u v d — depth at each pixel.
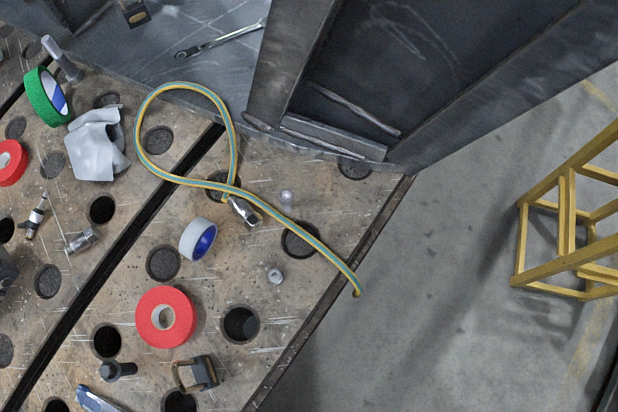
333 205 0.506
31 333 0.446
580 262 0.894
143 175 0.517
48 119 0.490
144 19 0.569
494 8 0.270
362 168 0.520
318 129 0.477
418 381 1.175
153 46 0.559
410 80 0.408
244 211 0.479
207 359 0.425
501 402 1.148
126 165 0.507
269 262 0.482
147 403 0.425
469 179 1.391
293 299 0.468
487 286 1.270
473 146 1.434
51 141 0.536
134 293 0.467
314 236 0.500
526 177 1.398
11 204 0.503
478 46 0.313
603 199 1.375
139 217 0.509
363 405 1.152
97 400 0.414
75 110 0.553
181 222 0.497
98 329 0.455
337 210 0.504
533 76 0.253
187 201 0.506
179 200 0.506
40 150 0.531
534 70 0.248
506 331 1.221
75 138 0.468
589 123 1.486
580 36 0.202
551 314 1.237
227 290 0.471
